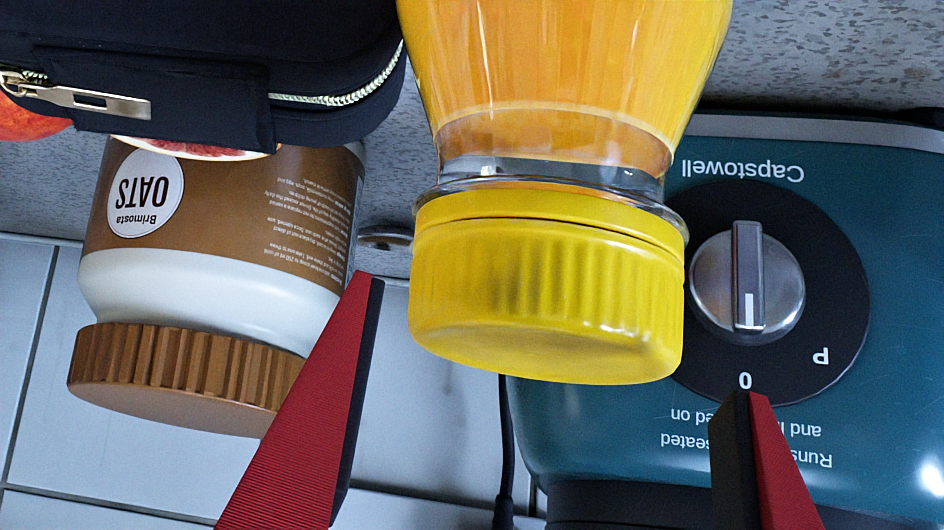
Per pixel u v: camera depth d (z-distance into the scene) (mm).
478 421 694
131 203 499
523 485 674
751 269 377
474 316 174
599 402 406
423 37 202
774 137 416
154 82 251
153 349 470
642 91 185
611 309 170
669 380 399
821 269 395
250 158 456
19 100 285
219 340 467
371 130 276
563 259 172
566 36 185
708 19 191
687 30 188
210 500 705
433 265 183
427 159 549
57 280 787
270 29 238
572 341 174
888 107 425
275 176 493
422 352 718
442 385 707
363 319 158
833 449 379
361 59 239
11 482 734
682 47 188
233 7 241
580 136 194
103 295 500
